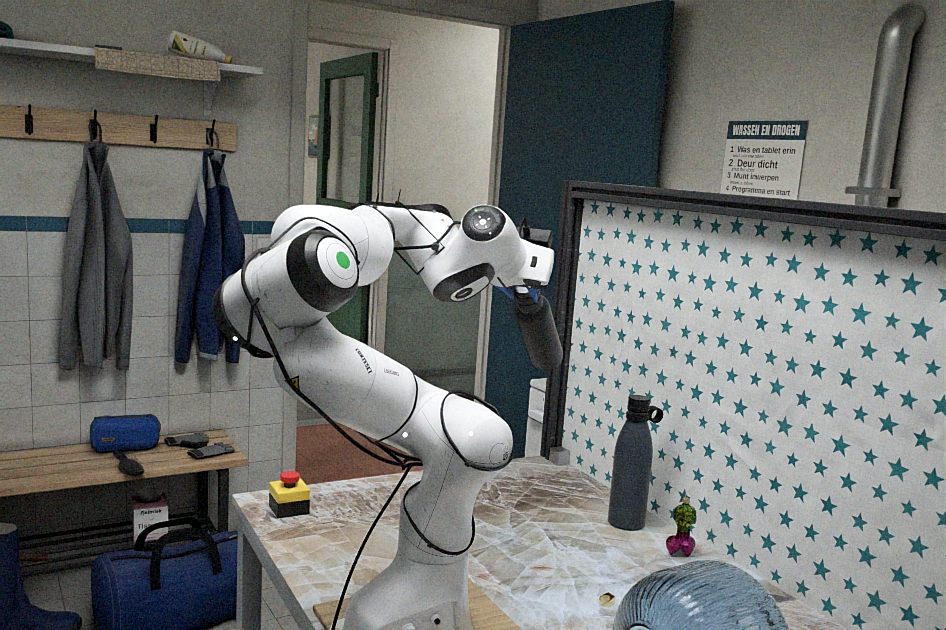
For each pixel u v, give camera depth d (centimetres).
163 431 312.5
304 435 458.6
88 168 274.8
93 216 275.1
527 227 153.6
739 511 164.7
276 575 152.9
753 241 159.6
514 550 165.0
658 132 285.0
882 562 137.6
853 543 142.3
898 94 216.0
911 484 132.8
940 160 213.3
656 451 185.6
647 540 173.4
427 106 475.0
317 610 136.6
